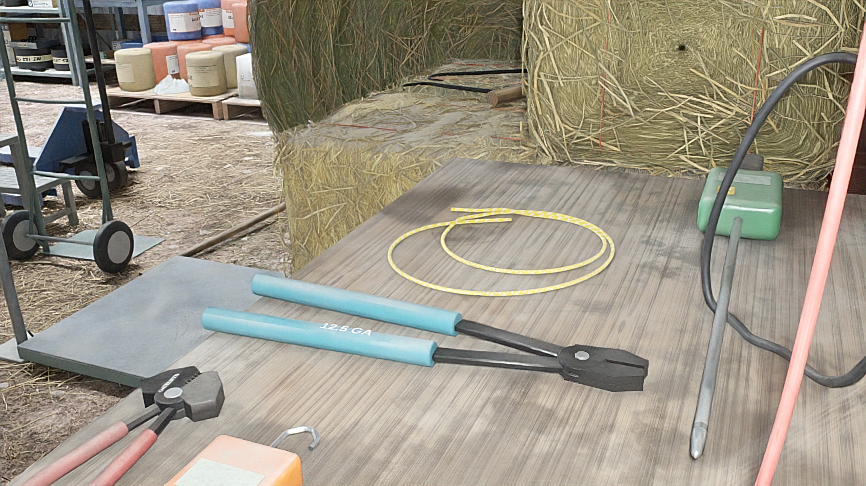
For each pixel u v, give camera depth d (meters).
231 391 0.645
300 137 1.433
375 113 1.581
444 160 1.332
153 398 0.620
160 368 2.196
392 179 1.363
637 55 1.141
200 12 6.087
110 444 0.575
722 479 0.530
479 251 0.902
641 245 0.906
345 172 1.396
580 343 0.703
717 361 0.619
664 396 0.622
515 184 1.123
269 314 0.771
